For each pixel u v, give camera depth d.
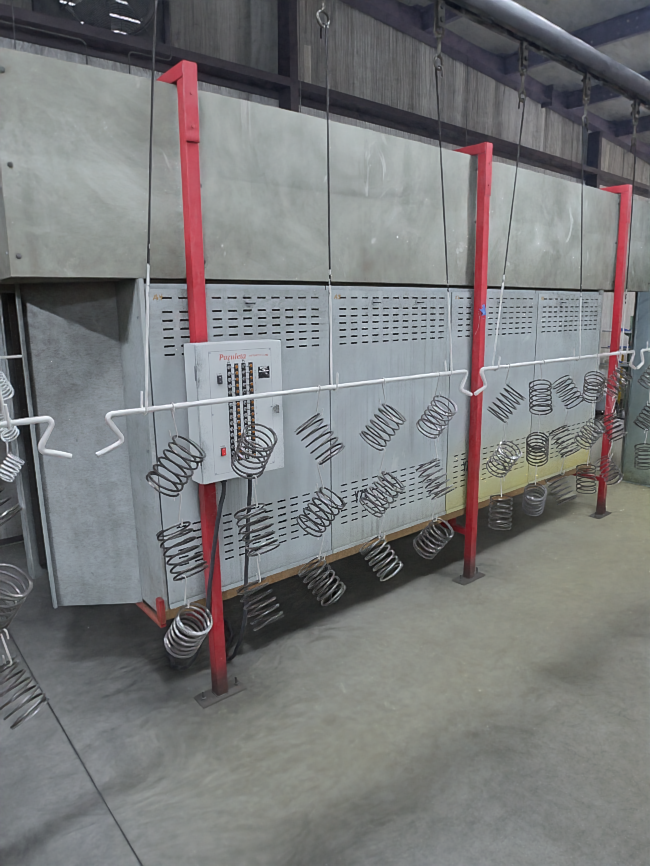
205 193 2.405
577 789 2.170
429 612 3.502
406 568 4.101
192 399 2.358
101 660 3.039
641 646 3.096
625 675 2.853
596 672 2.885
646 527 4.771
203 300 2.381
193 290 2.348
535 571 4.019
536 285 4.024
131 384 2.471
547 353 4.205
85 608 3.578
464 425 3.713
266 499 2.821
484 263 3.487
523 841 1.957
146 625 3.384
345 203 2.871
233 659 3.049
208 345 2.310
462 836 1.984
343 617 3.460
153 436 2.405
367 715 2.613
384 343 3.157
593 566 4.076
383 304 3.108
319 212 2.782
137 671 2.946
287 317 2.740
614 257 4.674
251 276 2.604
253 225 2.570
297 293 2.749
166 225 2.323
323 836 1.995
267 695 2.759
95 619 3.450
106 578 2.723
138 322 2.324
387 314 3.142
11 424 1.013
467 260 3.519
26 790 2.185
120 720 2.585
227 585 2.755
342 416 3.048
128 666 2.988
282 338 2.736
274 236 2.646
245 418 2.471
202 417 2.343
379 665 2.986
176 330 2.398
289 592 3.773
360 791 2.189
